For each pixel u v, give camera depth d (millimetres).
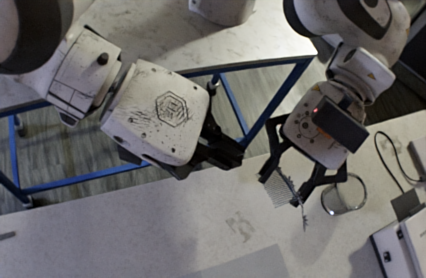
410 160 732
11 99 562
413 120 802
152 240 508
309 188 428
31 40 171
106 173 1092
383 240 564
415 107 1998
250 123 1574
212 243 531
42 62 199
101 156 1317
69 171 1252
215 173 588
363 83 411
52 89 284
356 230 607
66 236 472
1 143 1210
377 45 415
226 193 577
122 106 316
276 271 534
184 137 347
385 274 565
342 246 585
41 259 443
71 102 296
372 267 579
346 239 593
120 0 746
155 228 518
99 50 296
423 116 825
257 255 539
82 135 1335
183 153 342
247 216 567
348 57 404
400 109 1935
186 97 362
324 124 357
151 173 1344
